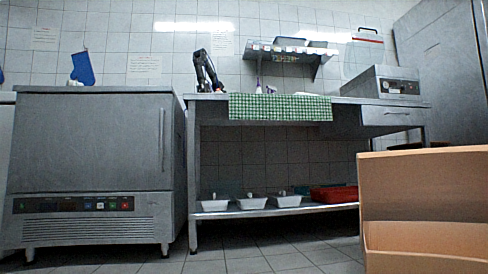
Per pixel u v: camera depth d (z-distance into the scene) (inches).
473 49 64.18
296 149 82.45
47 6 74.58
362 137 79.52
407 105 59.48
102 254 46.31
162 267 40.51
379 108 57.69
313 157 83.10
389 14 98.09
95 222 40.78
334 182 78.29
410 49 86.44
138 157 43.68
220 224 75.09
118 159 43.00
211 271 39.07
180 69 79.42
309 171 82.21
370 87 63.43
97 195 41.52
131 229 41.69
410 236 41.58
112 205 41.60
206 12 83.70
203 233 65.28
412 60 85.77
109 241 40.82
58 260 42.75
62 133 41.81
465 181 42.15
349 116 62.22
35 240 38.75
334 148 84.88
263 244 54.07
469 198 42.22
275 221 78.07
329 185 74.98
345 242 51.77
